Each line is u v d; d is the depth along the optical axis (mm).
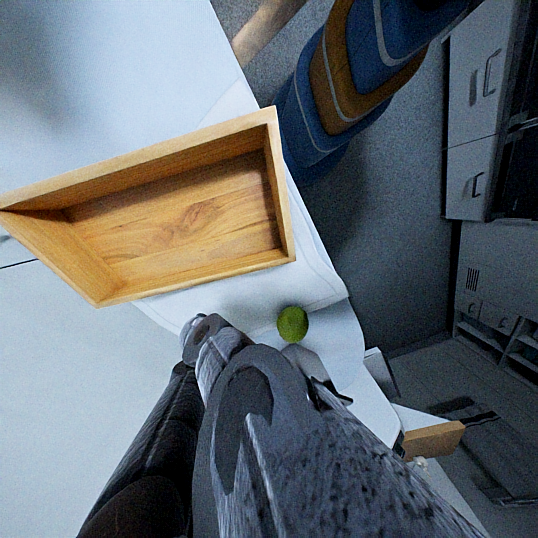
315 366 277
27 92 117
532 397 1267
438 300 1600
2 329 188
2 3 97
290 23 628
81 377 221
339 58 321
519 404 1277
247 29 628
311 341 317
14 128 127
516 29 518
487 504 1068
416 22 235
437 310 1687
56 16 101
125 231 165
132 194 148
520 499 890
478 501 1091
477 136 731
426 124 829
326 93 388
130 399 253
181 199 152
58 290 250
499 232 901
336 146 503
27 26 102
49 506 156
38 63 110
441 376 1642
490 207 823
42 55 108
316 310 268
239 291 234
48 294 238
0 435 155
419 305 1622
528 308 982
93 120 128
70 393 205
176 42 109
